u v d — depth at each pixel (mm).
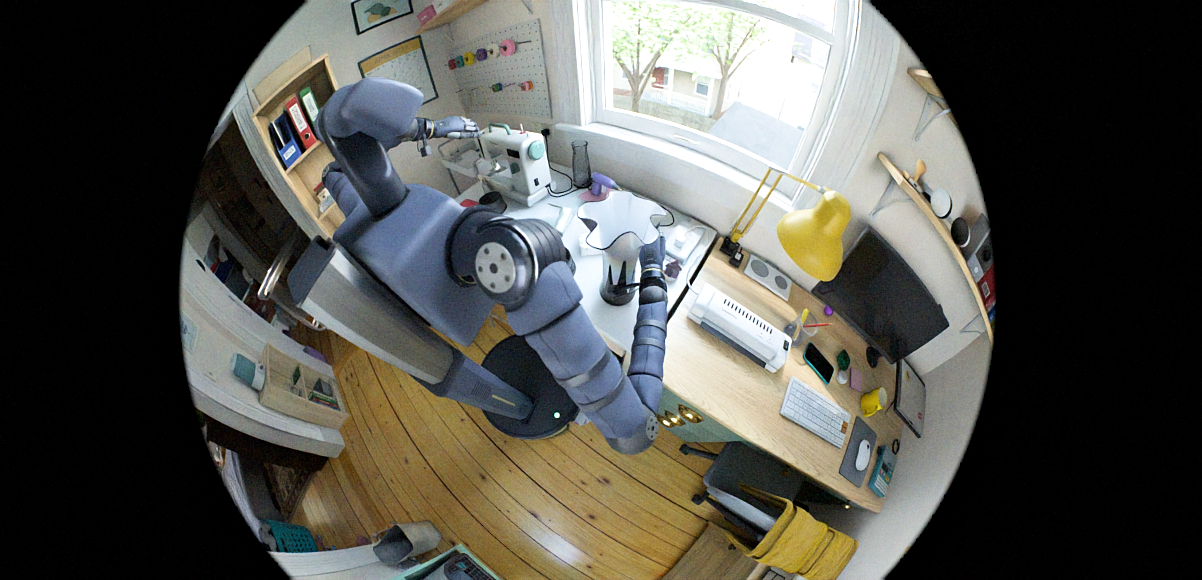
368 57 522
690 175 778
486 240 274
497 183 977
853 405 463
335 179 385
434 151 1321
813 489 648
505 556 791
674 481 1010
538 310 284
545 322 286
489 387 623
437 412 1245
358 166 205
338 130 142
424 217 258
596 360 318
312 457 785
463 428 1201
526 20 568
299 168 571
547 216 937
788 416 497
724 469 671
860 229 432
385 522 784
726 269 781
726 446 728
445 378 453
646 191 990
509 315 298
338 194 387
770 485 592
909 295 266
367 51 491
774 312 682
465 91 1053
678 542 810
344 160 182
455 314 344
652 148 765
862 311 432
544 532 890
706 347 644
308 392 1002
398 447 1101
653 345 474
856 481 312
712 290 662
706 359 626
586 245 797
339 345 1489
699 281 761
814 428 455
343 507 746
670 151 749
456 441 1157
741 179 660
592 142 941
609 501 982
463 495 984
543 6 488
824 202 244
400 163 1167
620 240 467
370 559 409
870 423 405
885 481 230
